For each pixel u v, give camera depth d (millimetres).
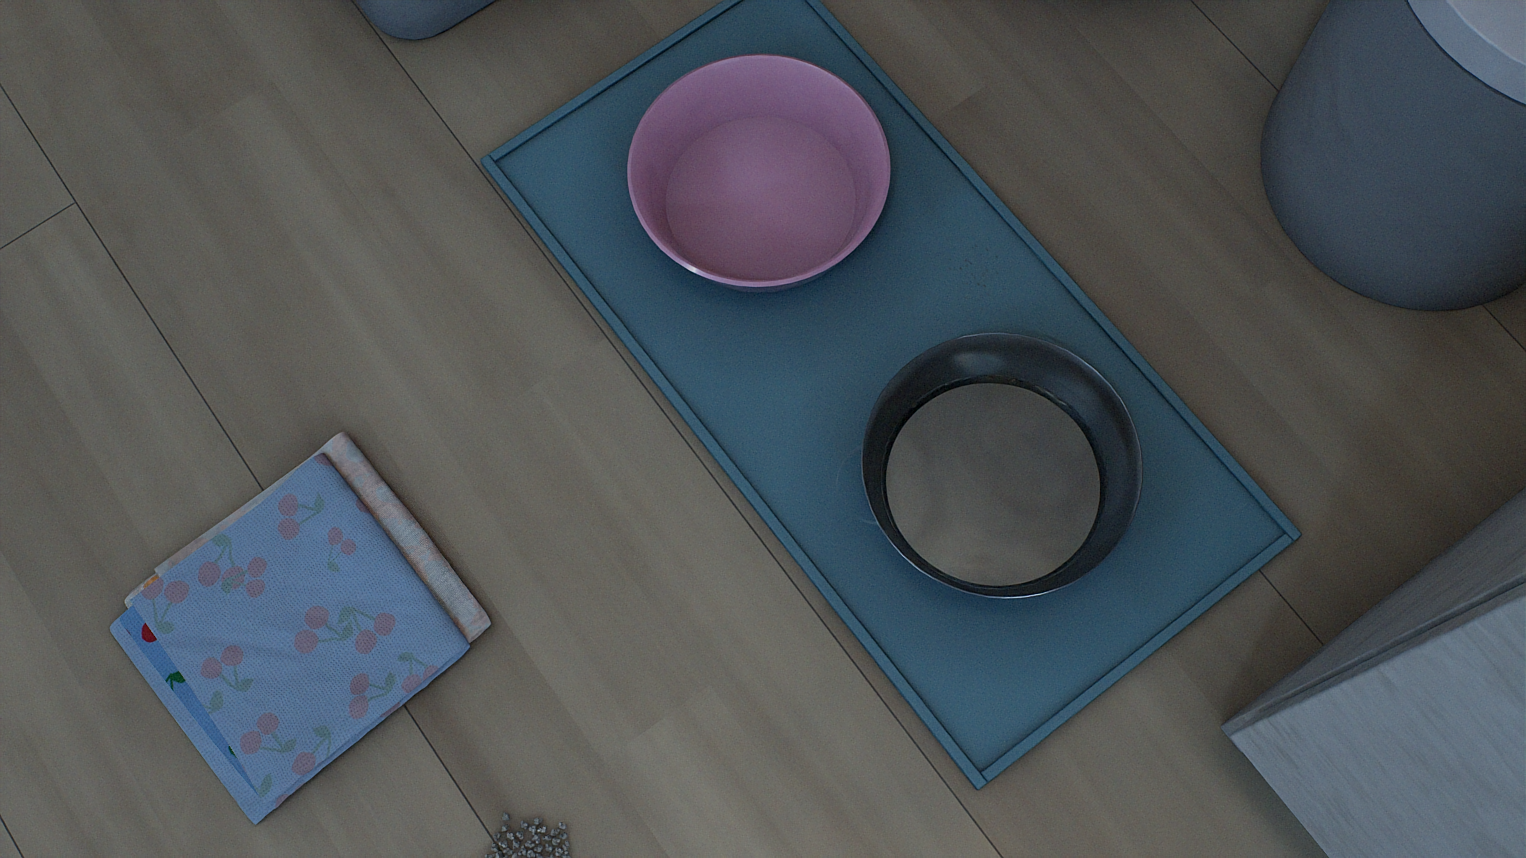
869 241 836
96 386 825
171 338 832
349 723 753
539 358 823
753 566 786
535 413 814
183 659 770
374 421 815
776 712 763
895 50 875
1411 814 562
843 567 781
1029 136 856
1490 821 508
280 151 865
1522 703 441
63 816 756
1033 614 771
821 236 833
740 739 759
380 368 824
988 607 773
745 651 772
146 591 781
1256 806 743
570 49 881
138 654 777
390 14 856
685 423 810
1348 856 649
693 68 871
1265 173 837
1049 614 771
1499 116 645
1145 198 843
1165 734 754
